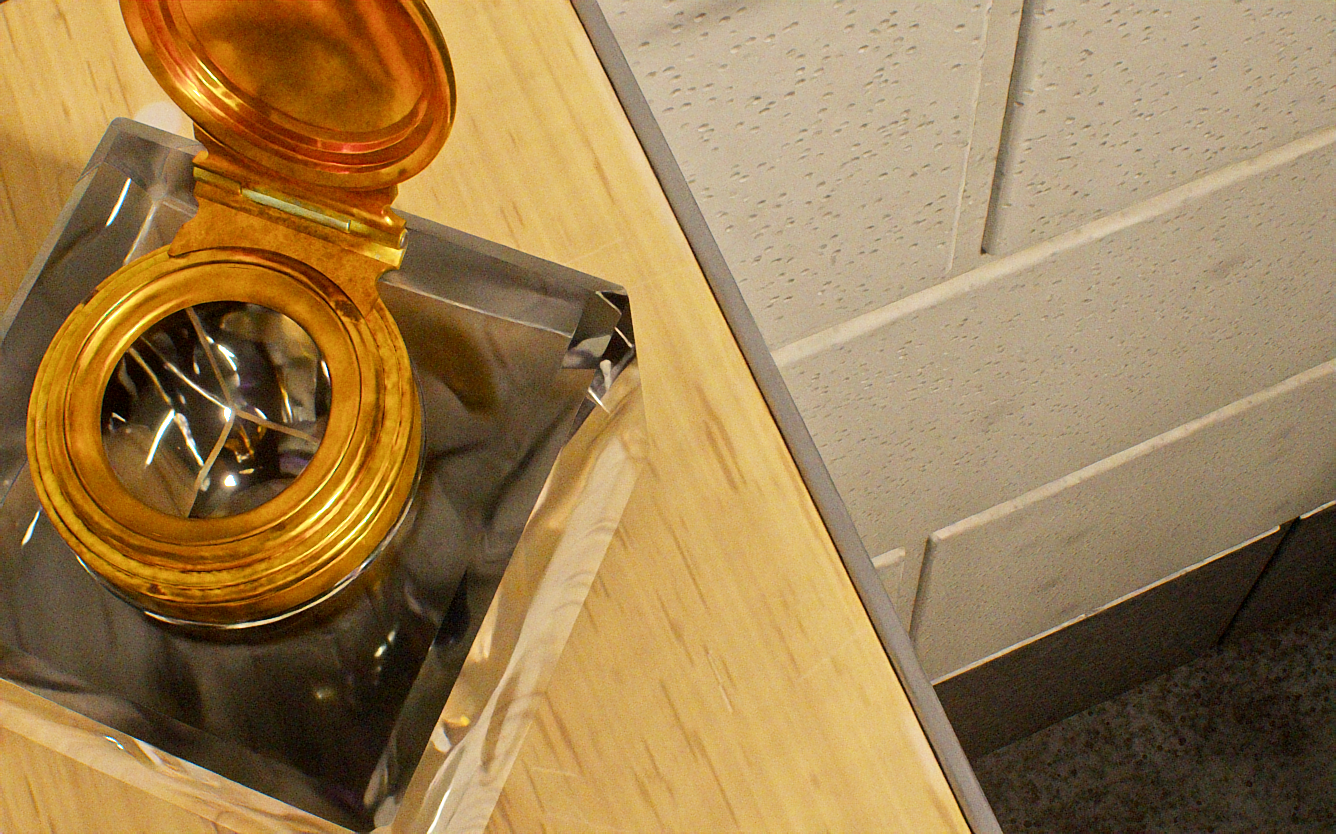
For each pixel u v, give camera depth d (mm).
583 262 263
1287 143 578
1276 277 658
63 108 275
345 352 200
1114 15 465
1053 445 711
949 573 793
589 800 236
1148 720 1131
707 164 452
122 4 191
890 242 522
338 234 204
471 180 268
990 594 843
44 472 197
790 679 241
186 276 204
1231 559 968
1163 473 796
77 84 277
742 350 259
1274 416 792
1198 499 850
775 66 428
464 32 277
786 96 440
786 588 245
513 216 266
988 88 480
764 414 255
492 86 273
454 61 275
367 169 197
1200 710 1132
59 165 272
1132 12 467
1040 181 525
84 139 273
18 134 274
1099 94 496
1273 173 582
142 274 204
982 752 1114
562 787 237
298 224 205
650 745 239
